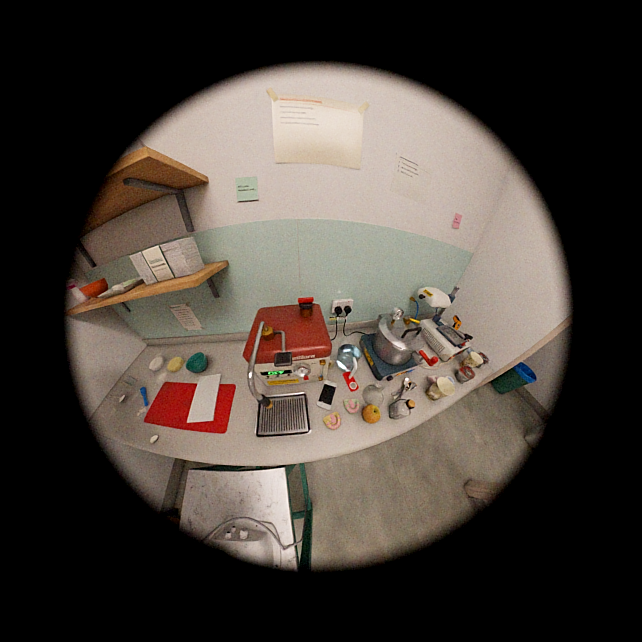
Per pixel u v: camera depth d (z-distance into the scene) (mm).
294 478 637
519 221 263
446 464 579
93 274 229
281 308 503
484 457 505
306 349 350
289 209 359
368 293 645
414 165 278
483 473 417
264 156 239
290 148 236
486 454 516
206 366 520
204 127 142
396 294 681
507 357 401
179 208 252
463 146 201
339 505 492
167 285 239
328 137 224
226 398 423
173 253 244
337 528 374
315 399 460
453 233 465
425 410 389
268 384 460
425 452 701
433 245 501
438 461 617
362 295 647
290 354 285
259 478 253
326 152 254
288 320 444
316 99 148
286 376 430
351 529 363
